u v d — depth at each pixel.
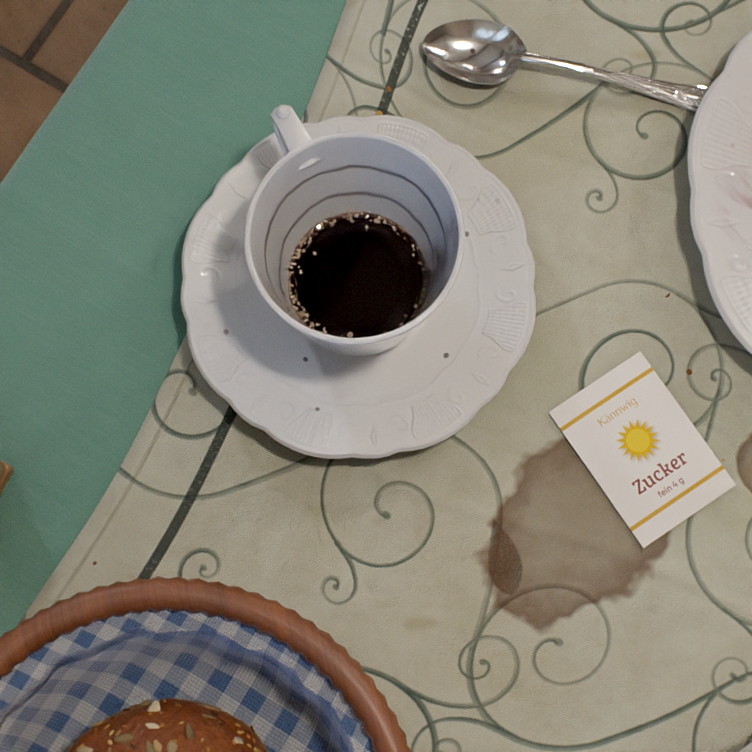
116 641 0.545
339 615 0.594
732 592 0.593
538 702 0.585
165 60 0.650
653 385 0.610
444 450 0.609
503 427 0.610
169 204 0.635
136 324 0.624
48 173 0.640
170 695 0.578
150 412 0.614
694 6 0.651
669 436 0.604
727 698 0.584
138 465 0.609
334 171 0.576
